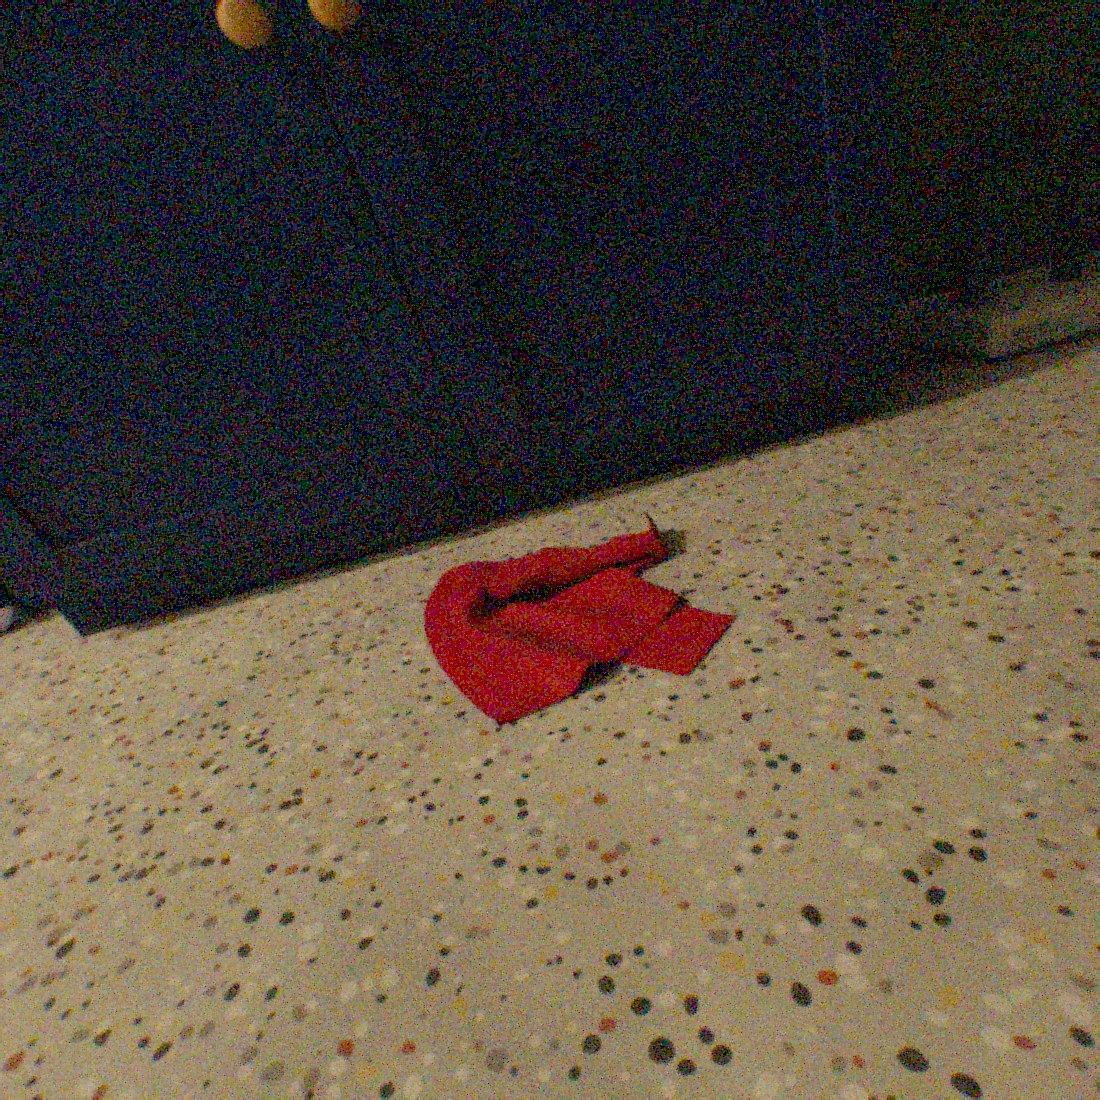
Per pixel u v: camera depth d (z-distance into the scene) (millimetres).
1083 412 747
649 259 691
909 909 313
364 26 549
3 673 751
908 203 1045
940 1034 270
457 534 822
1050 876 314
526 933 343
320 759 500
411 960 344
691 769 415
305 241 618
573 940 334
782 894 332
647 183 656
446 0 559
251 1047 324
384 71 565
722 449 853
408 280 645
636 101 621
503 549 756
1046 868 317
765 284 730
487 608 611
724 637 526
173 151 567
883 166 689
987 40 960
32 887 449
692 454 847
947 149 1019
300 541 791
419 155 598
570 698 501
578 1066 286
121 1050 338
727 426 839
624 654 531
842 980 293
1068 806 342
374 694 560
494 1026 307
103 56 531
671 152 648
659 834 378
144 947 387
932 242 1084
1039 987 277
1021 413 780
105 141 555
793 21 619
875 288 751
